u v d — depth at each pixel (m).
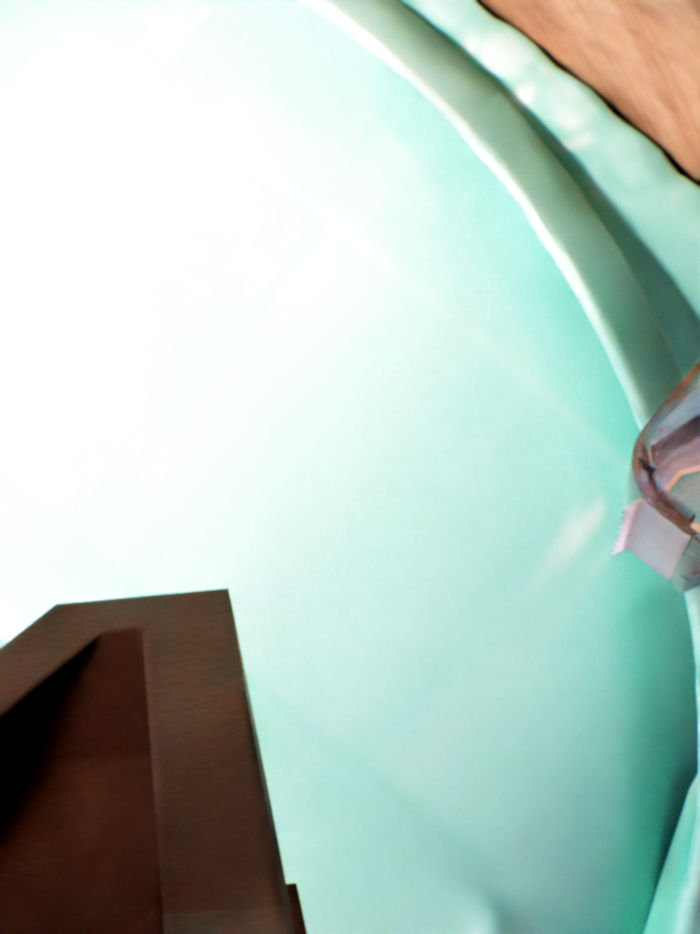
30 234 0.233
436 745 0.238
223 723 0.113
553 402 0.236
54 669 0.122
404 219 0.232
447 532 0.234
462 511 0.234
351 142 0.232
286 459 0.230
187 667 0.120
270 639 0.230
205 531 0.228
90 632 0.126
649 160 0.236
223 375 0.230
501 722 0.240
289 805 0.232
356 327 0.231
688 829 0.253
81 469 0.228
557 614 0.240
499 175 0.225
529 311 0.234
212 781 0.107
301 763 0.232
